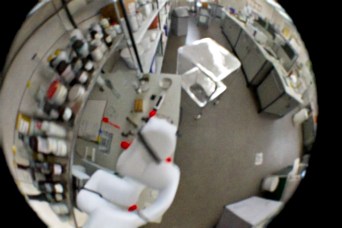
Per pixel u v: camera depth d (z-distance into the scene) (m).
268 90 1.123
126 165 0.188
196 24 2.829
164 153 0.183
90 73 0.339
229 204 0.881
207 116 1.535
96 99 0.746
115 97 0.737
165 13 1.814
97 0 0.281
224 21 2.109
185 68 1.937
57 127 0.216
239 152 1.238
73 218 0.116
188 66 1.953
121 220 0.088
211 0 2.690
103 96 0.753
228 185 1.053
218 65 0.787
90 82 0.319
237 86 1.696
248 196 0.835
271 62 0.881
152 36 1.204
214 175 1.172
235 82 1.736
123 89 0.757
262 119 1.365
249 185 0.939
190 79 1.280
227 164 1.203
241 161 1.171
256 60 1.202
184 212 0.972
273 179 0.593
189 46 0.908
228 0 2.273
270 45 0.960
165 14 1.774
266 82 1.163
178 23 2.058
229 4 2.512
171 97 0.696
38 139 0.166
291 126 1.056
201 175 1.204
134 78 0.787
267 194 0.595
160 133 0.185
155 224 0.899
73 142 0.244
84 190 0.199
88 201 0.170
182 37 2.420
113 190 0.238
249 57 1.418
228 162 1.213
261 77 1.292
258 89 1.446
